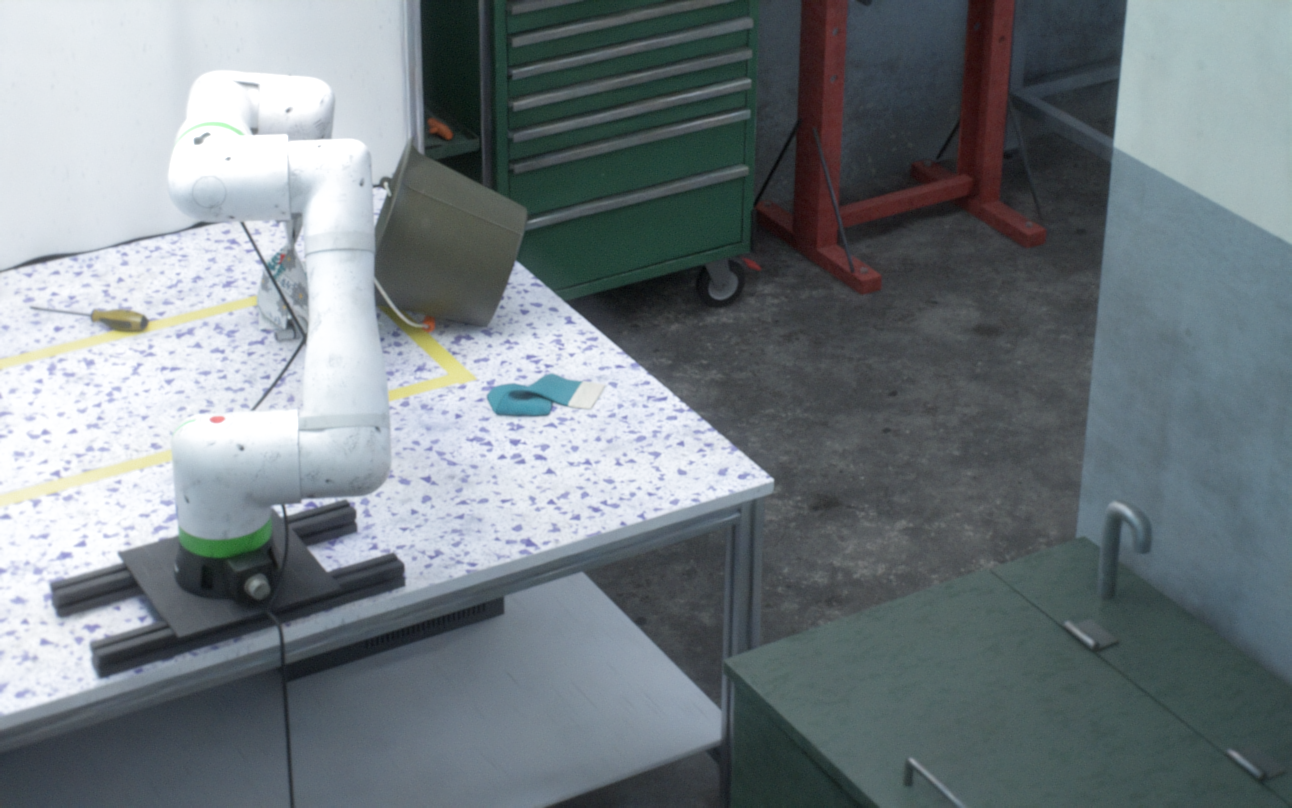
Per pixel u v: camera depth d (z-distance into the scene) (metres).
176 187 3.815
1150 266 3.539
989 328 6.288
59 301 4.724
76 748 4.412
